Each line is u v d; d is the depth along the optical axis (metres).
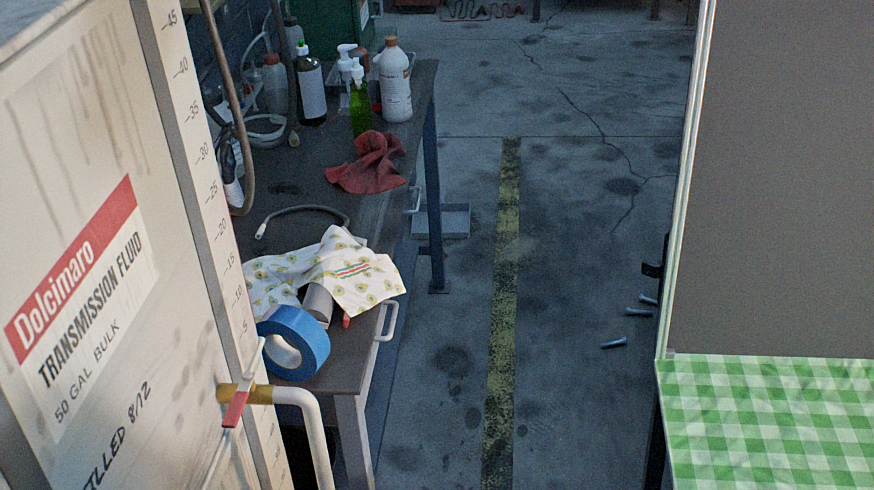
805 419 1.564
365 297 1.644
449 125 4.257
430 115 2.706
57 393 0.703
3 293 0.629
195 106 0.989
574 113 4.293
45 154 0.682
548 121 4.234
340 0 2.801
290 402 1.059
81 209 0.739
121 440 0.815
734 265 1.588
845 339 1.663
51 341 0.693
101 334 0.775
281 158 2.170
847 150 1.426
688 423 1.572
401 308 2.707
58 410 0.705
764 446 1.517
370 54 2.646
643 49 4.943
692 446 1.526
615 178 3.734
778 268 1.581
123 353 0.819
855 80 1.353
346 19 2.838
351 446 1.577
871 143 1.413
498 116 4.312
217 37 1.508
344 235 1.735
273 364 1.472
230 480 1.123
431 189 2.870
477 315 2.998
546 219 3.490
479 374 2.747
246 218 1.937
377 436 2.258
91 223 0.755
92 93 0.755
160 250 0.900
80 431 0.741
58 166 0.702
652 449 1.837
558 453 2.454
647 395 2.627
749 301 1.634
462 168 3.884
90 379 0.756
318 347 1.419
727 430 1.553
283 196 2.010
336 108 2.403
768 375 1.665
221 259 1.081
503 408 2.615
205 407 1.032
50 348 0.692
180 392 0.957
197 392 1.006
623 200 3.579
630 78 4.612
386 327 2.632
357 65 2.096
